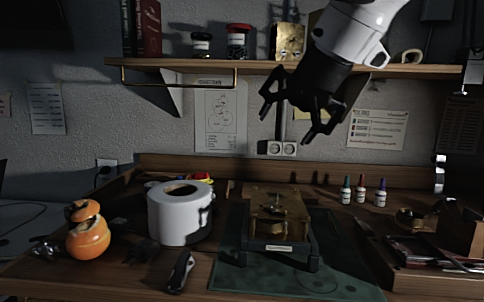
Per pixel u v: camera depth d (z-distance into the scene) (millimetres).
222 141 1006
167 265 498
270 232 504
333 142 976
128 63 713
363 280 471
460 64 662
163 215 546
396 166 952
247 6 895
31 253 521
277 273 483
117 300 439
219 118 988
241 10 899
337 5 321
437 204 747
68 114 1033
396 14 865
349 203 817
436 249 464
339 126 961
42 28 877
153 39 802
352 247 573
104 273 471
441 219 506
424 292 440
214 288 441
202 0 901
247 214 593
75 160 1076
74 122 1039
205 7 906
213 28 919
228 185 894
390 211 768
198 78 961
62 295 446
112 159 1062
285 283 457
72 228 547
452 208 492
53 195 1121
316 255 479
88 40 962
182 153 1032
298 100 426
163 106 996
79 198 1114
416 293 442
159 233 561
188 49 942
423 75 743
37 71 1004
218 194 857
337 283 461
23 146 1080
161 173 1004
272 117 973
